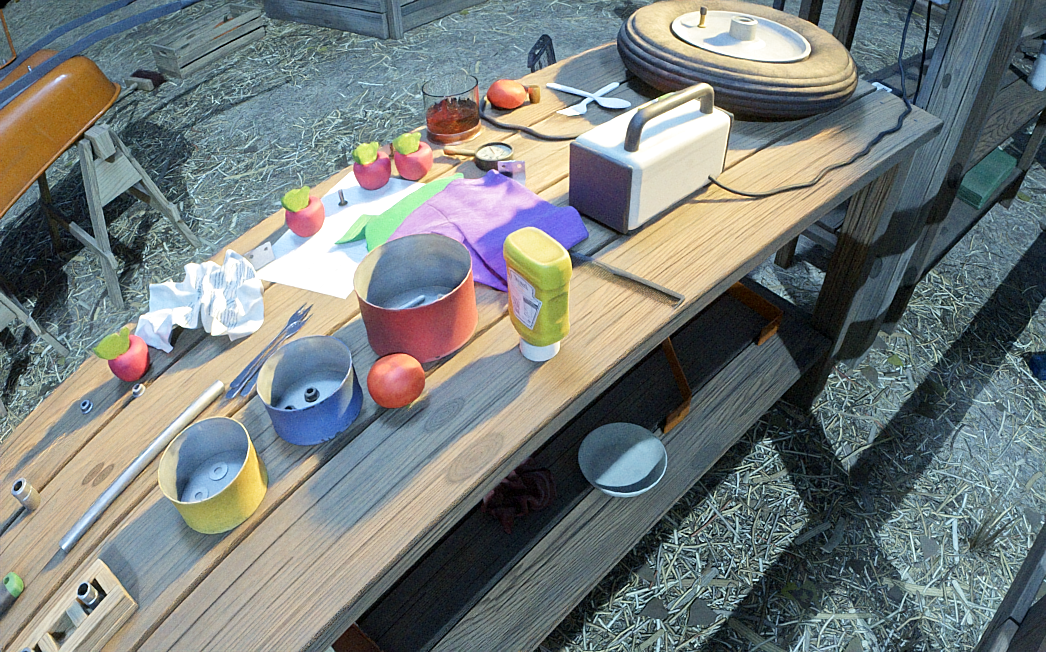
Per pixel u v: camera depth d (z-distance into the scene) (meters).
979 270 2.111
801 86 0.890
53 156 1.374
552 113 0.975
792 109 0.920
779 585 1.657
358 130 2.279
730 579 1.657
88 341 1.893
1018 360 1.966
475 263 0.820
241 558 0.686
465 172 0.907
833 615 1.637
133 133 2.389
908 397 1.874
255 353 0.779
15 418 1.788
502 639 1.299
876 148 0.987
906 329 1.970
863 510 1.736
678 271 0.839
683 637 1.605
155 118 2.428
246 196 2.135
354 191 0.891
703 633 1.610
